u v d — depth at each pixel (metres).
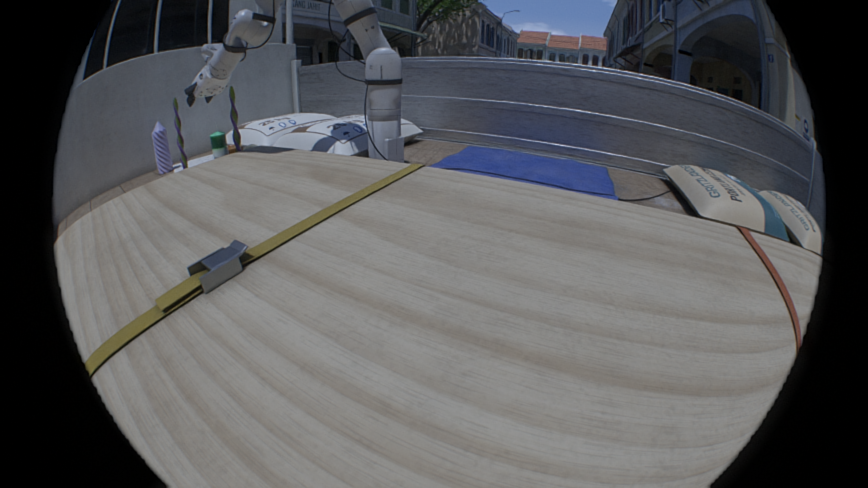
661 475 0.098
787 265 0.266
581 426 0.148
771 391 0.097
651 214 0.445
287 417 0.149
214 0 1.024
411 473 0.126
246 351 0.191
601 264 0.314
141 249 0.293
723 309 0.223
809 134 1.658
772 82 1.905
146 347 0.163
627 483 0.103
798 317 0.154
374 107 0.740
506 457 0.134
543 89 1.048
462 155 1.035
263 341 0.203
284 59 1.446
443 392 0.177
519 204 0.467
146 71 0.778
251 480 0.102
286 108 1.555
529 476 0.122
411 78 1.256
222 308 0.228
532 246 0.351
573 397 0.168
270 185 0.523
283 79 1.481
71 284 0.170
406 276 0.294
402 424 0.155
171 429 0.109
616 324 0.228
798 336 0.121
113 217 0.368
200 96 0.668
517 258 0.327
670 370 0.174
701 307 0.233
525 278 0.293
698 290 0.258
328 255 0.321
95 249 0.266
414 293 0.271
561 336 0.221
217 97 1.153
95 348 0.124
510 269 0.308
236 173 0.594
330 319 0.234
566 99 1.025
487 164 0.946
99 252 0.262
